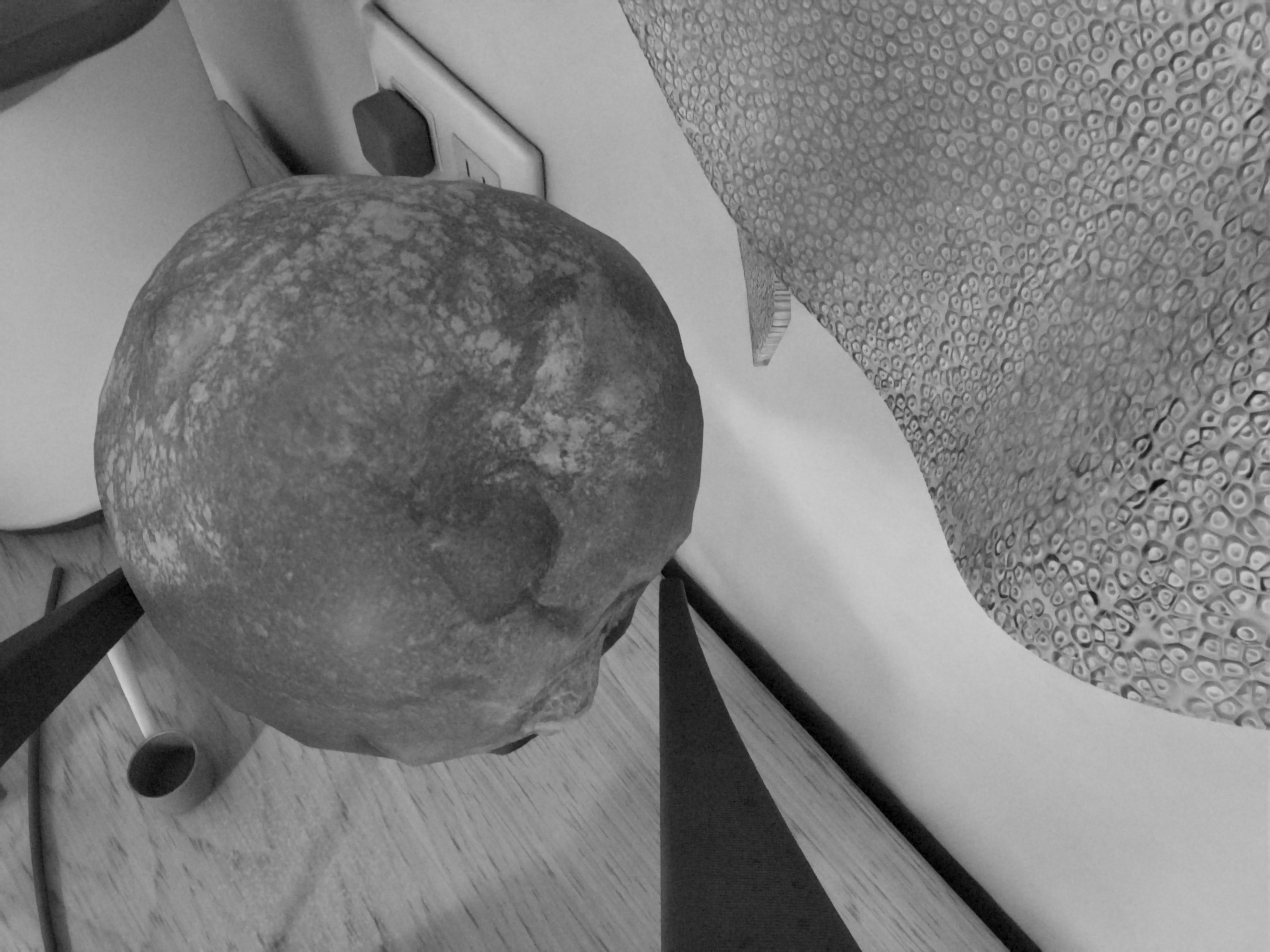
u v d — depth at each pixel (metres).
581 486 0.140
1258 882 0.260
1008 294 0.122
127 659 0.427
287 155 0.646
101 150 0.339
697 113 0.158
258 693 0.139
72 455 0.419
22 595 0.455
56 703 0.135
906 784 0.415
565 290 0.137
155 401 0.133
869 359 0.151
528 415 0.134
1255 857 0.255
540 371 0.133
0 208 0.322
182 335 0.132
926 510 0.289
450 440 0.130
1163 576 0.091
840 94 0.132
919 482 0.283
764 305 0.194
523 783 0.419
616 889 0.398
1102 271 0.107
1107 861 0.318
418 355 0.126
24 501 0.428
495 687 0.140
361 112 0.395
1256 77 0.087
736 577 0.436
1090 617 0.099
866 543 0.328
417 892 0.395
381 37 0.391
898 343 0.144
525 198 0.154
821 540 0.352
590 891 0.398
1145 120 0.099
